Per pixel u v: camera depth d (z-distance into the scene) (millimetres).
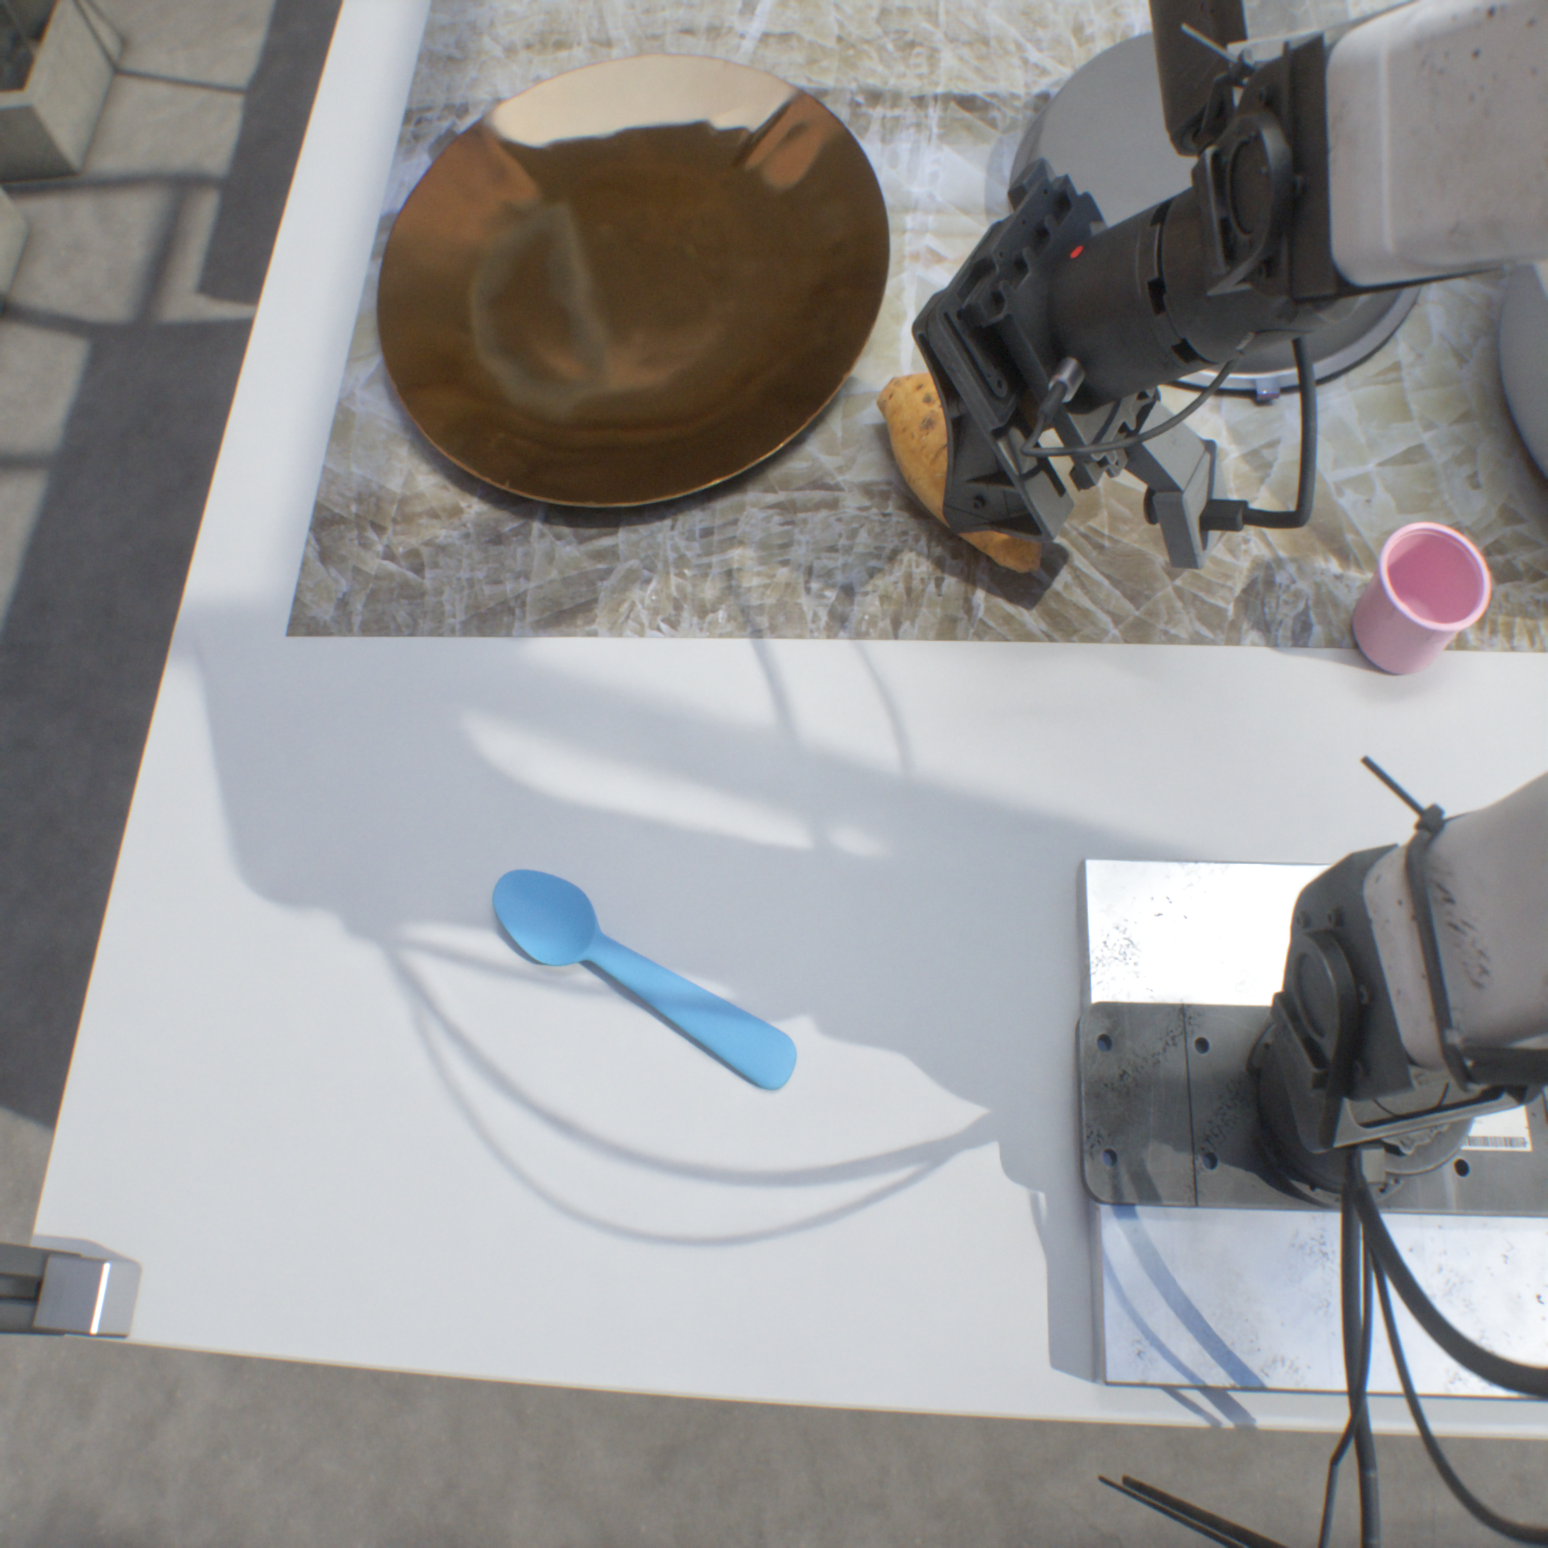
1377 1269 340
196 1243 496
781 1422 1167
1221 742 538
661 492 595
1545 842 263
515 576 600
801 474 608
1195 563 499
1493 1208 433
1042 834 530
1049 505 487
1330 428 592
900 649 568
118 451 1682
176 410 1700
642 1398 1185
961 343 453
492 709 575
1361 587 559
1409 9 263
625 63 711
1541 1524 1075
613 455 614
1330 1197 432
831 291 638
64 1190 509
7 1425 1221
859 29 724
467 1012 523
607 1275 479
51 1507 1189
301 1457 1189
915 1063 499
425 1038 520
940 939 517
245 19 2009
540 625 589
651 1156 494
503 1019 520
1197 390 607
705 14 741
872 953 517
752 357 634
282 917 546
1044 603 570
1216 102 361
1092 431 468
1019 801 536
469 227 682
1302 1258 442
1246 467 588
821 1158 488
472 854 549
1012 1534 1114
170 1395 1220
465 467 608
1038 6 719
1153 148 635
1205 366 428
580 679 577
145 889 557
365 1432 1193
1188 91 386
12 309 1807
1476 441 583
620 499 595
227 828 565
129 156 1909
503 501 617
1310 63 296
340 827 560
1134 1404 446
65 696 1541
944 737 550
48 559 1624
